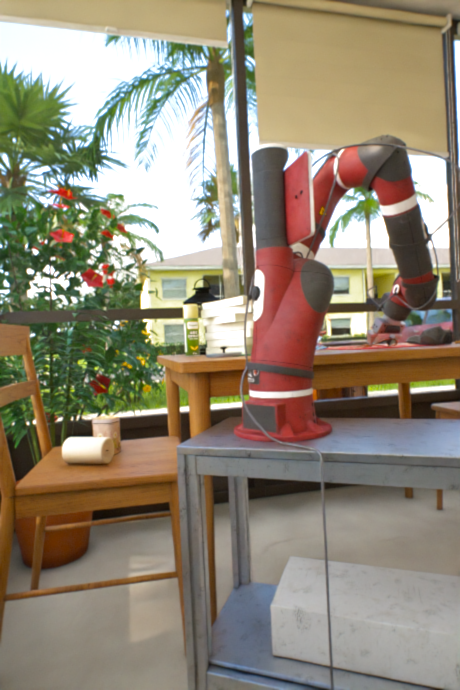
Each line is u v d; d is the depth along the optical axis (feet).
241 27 6.925
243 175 6.923
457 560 4.793
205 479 3.602
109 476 3.452
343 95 7.271
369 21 7.407
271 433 2.829
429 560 4.820
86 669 3.427
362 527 5.726
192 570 2.773
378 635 2.583
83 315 6.354
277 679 2.652
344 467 2.431
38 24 6.155
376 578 3.046
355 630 2.626
